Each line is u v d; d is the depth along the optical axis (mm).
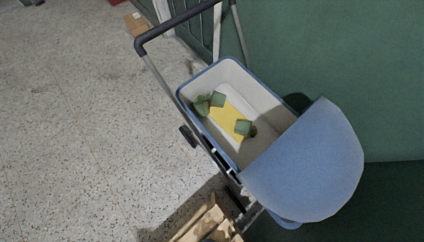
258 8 632
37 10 2044
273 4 572
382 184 526
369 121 553
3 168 1264
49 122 1423
